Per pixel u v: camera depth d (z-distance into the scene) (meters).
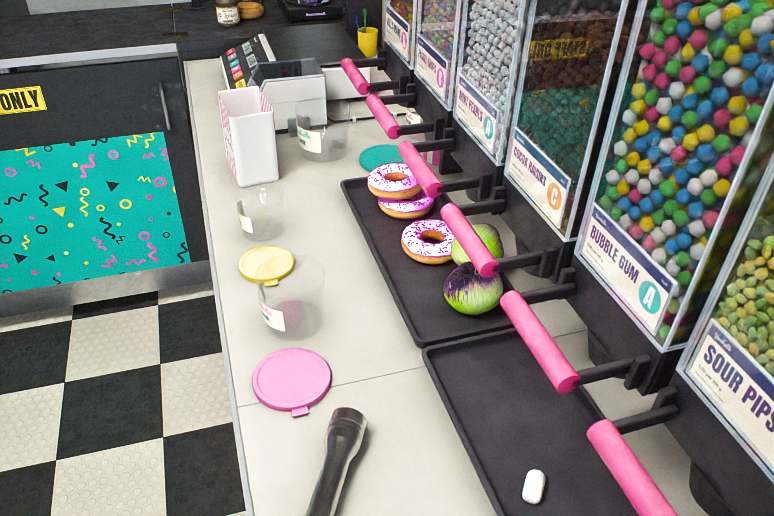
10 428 1.812
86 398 1.911
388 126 0.850
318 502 0.663
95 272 2.084
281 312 0.853
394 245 1.075
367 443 0.760
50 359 2.032
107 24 1.838
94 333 2.133
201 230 2.113
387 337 0.905
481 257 0.622
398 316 0.941
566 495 0.706
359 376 0.845
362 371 0.852
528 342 0.540
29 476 1.689
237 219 1.132
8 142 1.742
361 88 0.967
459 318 0.935
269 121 1.158
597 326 0.577
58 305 2.116
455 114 0.809
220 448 1.785
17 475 1.690
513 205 0.701
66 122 1.759
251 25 1.850
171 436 1.812
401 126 0.853
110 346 2.087
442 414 0.798
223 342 0.887
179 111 1.842
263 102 1.220
